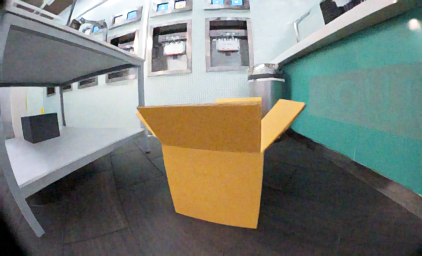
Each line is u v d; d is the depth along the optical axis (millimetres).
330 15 570
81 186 481
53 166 270
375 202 294
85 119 1649
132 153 1079
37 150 333
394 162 283
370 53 403
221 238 348
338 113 695
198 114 287
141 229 346
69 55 512
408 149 221
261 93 1267
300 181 629
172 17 1556
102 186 544
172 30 1735
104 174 669
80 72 898
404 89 248
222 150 369
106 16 1486
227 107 258
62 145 496
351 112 585
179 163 421
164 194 583
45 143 459
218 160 381
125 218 378
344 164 631
